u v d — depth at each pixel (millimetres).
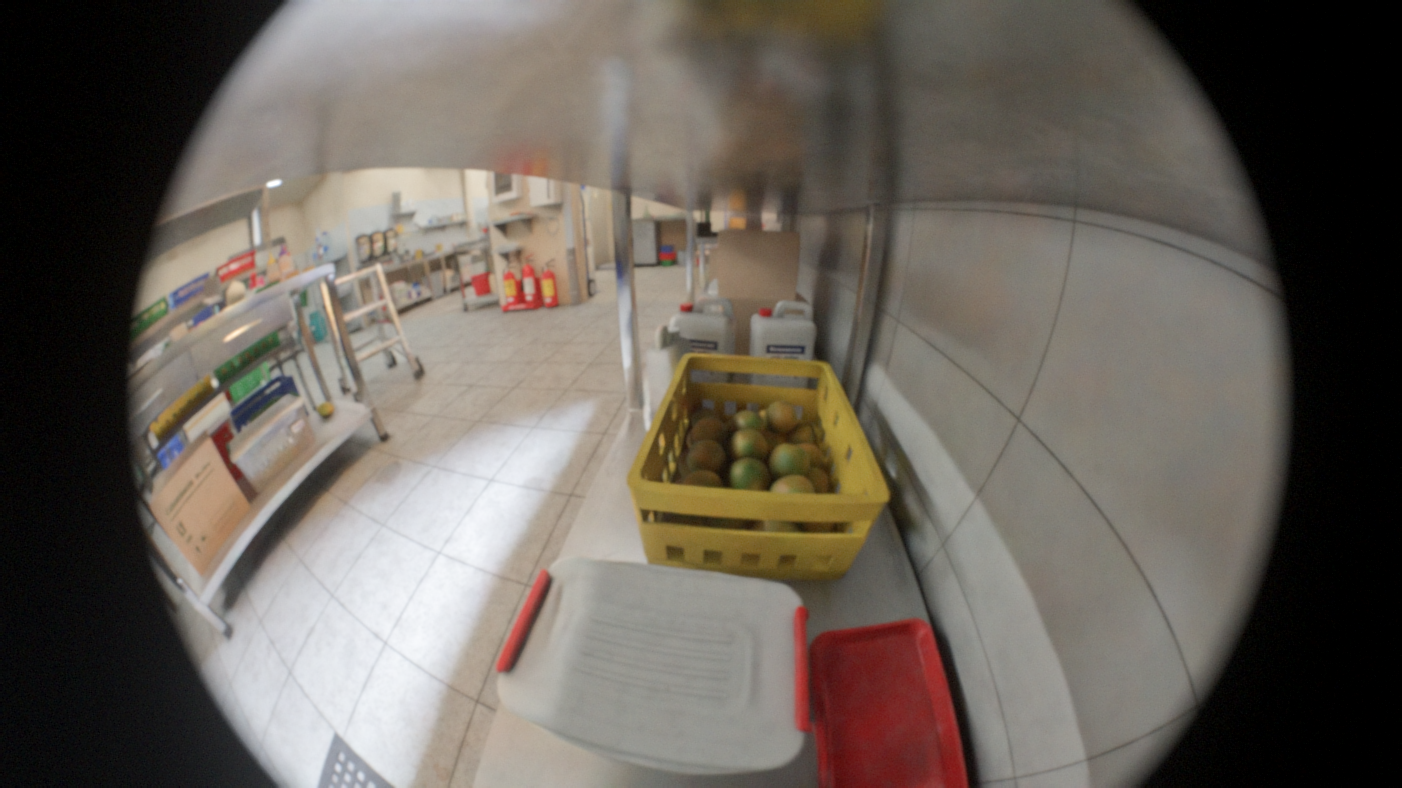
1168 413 77
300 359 2222
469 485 826
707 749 166
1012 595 234
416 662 337
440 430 1063
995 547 291
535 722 167
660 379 836
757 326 902
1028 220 232
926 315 514
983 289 347
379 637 342
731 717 195
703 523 544
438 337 2222
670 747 166
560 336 2032
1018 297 278
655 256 4970
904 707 243
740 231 976
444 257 4662
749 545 427
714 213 5045
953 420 431
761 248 992
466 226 5025
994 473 322
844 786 165
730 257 1024
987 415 349
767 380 976
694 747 167
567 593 302
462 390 1368
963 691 239
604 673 226
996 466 320
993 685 194
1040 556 210
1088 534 152
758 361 754
